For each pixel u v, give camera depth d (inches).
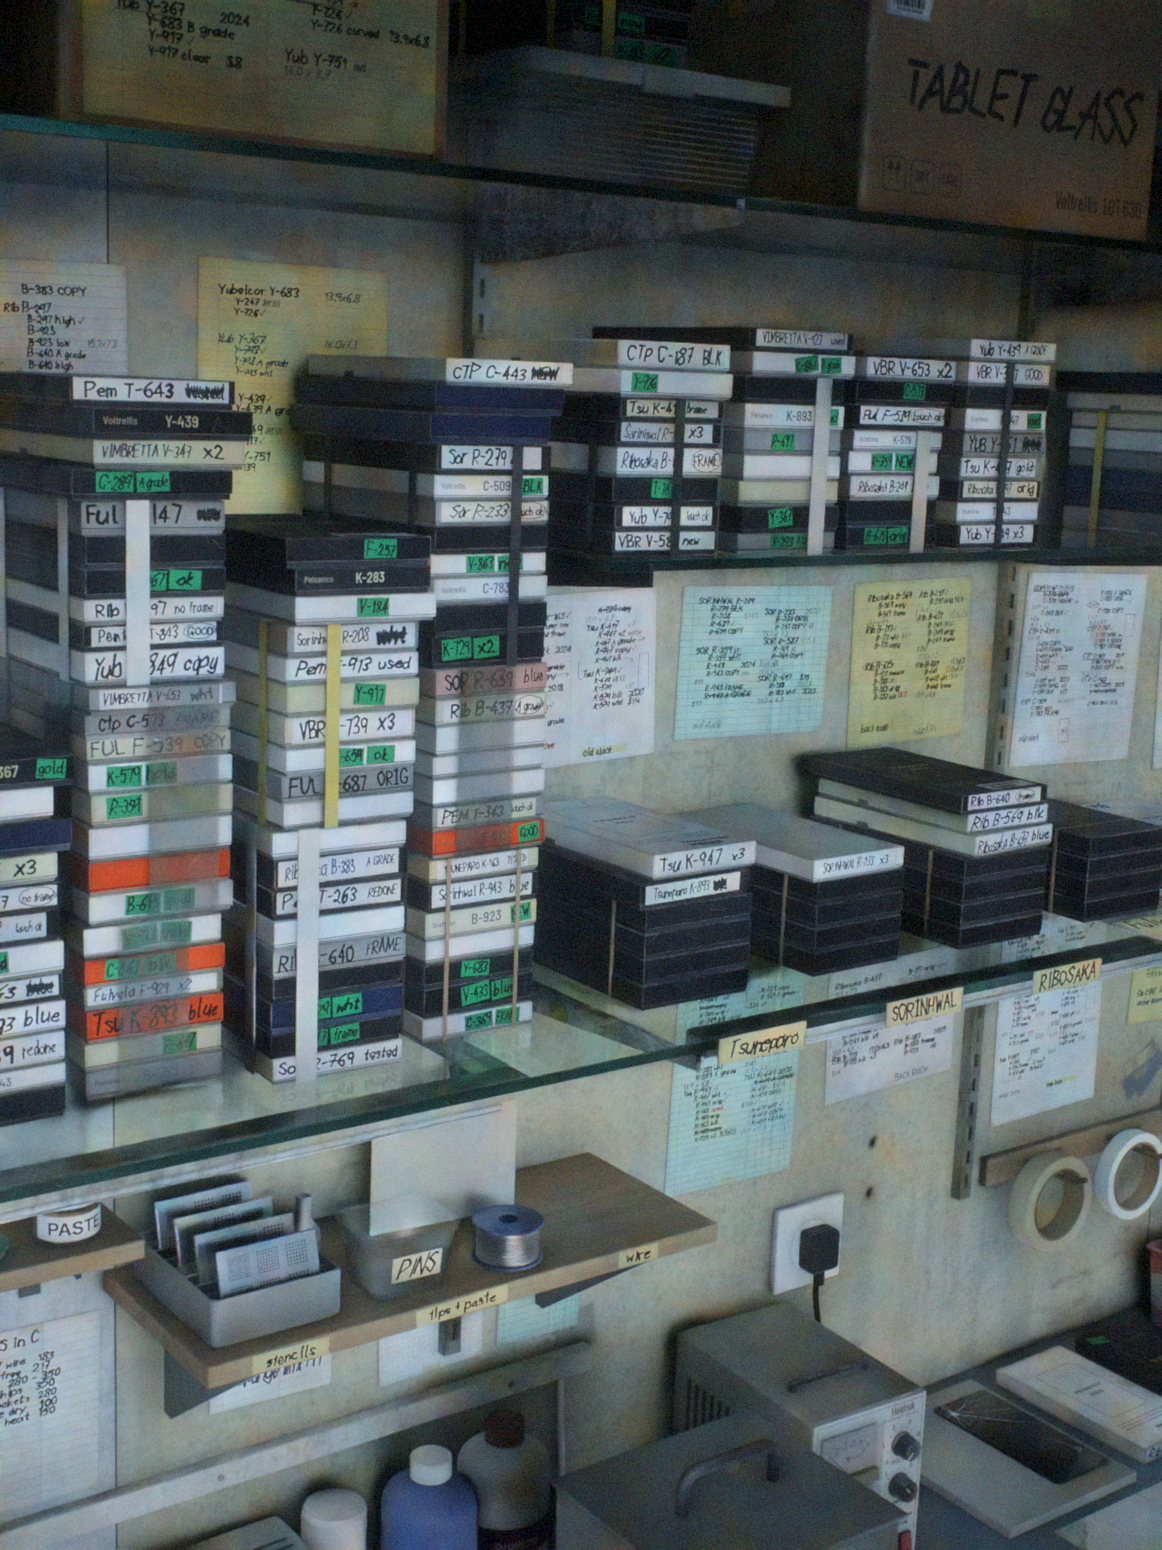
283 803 47.60
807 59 53.83
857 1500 52.78
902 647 72.04
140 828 46.81
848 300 67.64
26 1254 51.61
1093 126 57.70
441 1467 60.42
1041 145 56.52
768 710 68.68
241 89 42.21
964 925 63.01
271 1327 53.54
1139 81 58.57
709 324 64.28
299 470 56.41
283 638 46.96
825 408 56.70
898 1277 78.09
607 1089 67.39
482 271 58.34
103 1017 47.10
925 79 53.35
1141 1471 74.27
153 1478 59.19
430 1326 64.55
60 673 46.55
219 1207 55.89
